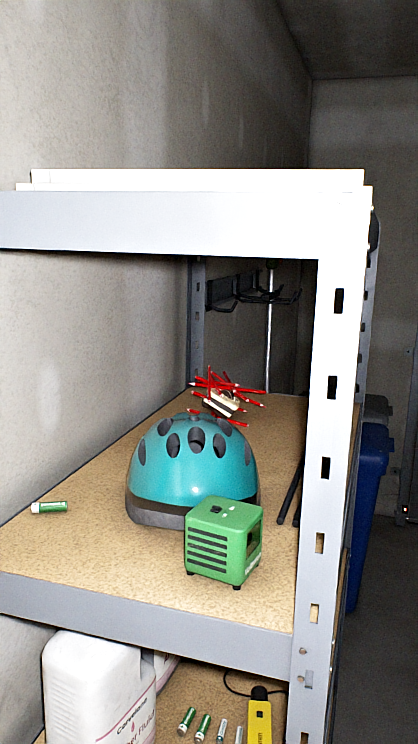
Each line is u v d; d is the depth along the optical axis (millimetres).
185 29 1351
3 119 757
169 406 1333
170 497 721
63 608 650
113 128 1053
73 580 655
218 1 1566
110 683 766
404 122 3275
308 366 3748
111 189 661
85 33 931
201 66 1482
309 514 534
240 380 2258
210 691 1016
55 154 880
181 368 1551
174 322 1464
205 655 607
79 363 1012
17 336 830
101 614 636
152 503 742
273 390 3038
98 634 643
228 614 603
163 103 1266
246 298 2226
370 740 2098
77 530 766
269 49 2212
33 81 811
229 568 639
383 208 3407
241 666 597
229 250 504
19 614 671
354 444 1148
